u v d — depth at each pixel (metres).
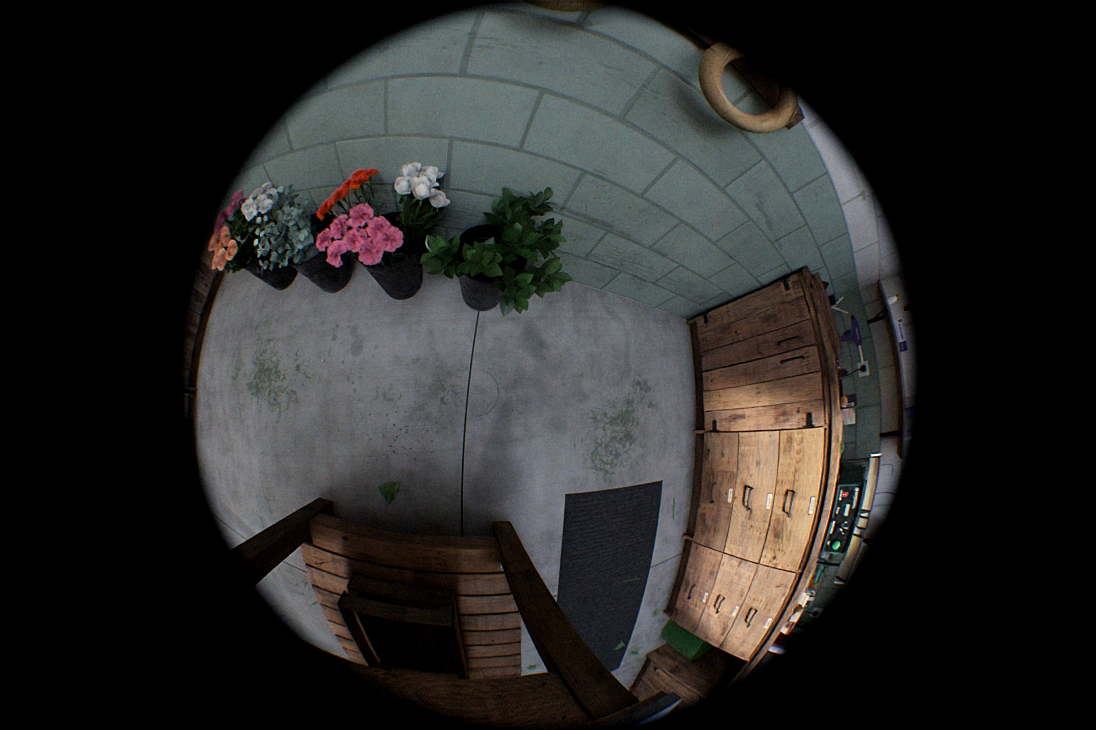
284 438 0.571
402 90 0.233
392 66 0.148
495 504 0.859
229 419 0.409
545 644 0.243
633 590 0.968
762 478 0.787
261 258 0.399
